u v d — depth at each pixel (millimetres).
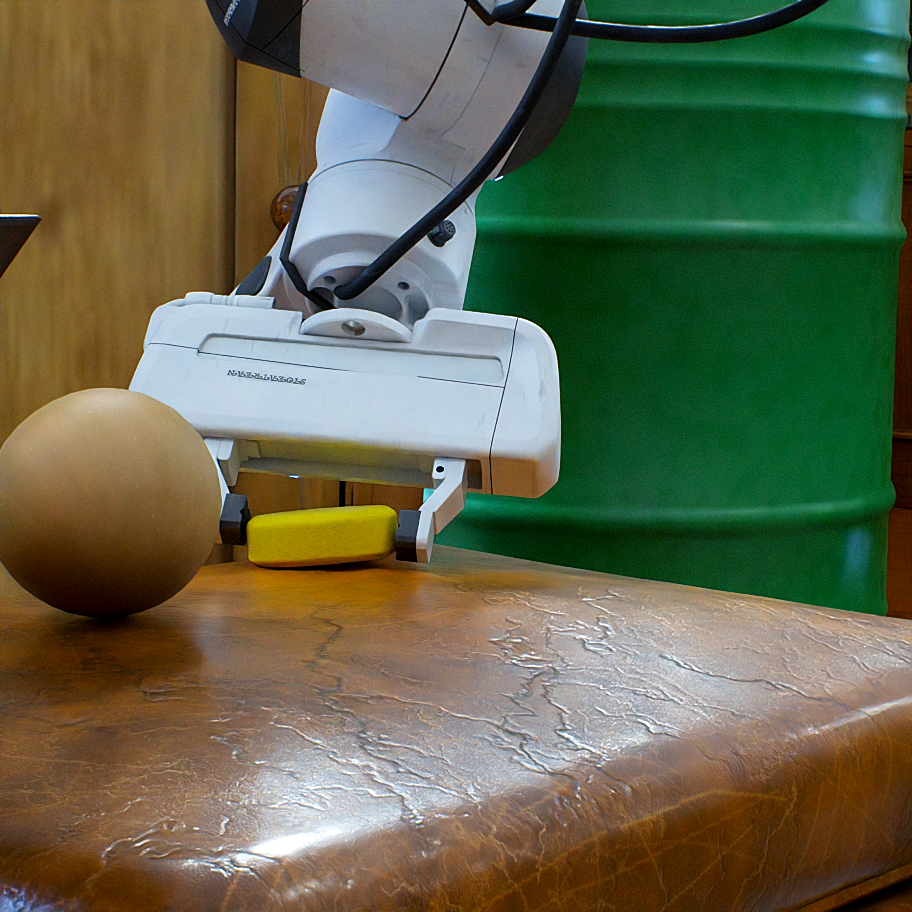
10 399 1528
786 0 2128
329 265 1069
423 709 783
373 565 1013
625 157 2116
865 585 2296
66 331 1529
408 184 1076
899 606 3482
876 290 2260
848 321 2221
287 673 801
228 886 632
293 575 977
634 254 2126
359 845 669
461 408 1026
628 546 2157
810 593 2223
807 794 824
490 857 697
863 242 2218
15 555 843
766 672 885
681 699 839
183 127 1528
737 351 2151
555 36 970
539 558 2174
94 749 727
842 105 2179
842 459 2236
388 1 1022
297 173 1535
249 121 1525
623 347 2136
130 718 751
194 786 690
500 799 719
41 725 755
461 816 703
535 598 939
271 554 993
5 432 1530
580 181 2124
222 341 1059
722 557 2170
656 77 2107
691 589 1016
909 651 946
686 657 884
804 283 2175
